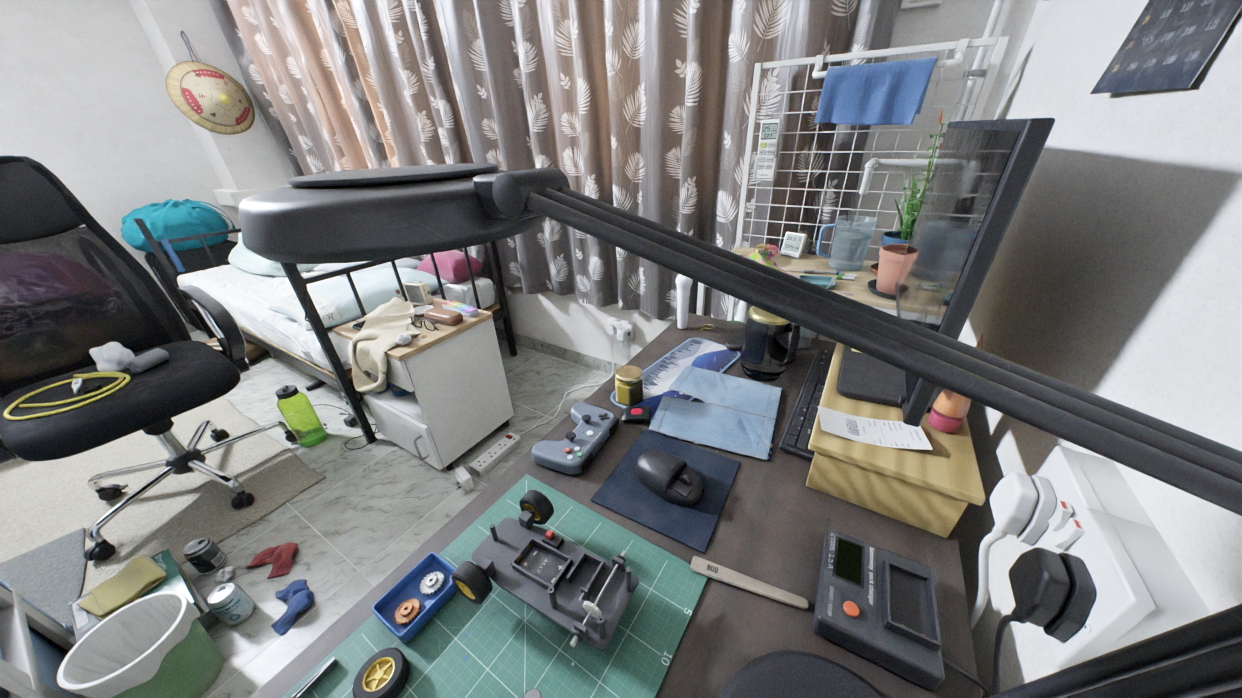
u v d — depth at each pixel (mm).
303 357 1692
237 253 2471
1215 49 325
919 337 129
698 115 1279
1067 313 437
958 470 472
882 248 905
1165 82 361
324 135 2519
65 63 2184
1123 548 251
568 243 1910
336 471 1604
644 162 1492
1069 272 456
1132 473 294
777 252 1215
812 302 139
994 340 620
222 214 2850
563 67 1465
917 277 575
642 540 492
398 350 1297
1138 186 375
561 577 413
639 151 1497
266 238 175
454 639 401
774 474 583
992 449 527
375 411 1620
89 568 1258
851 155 1068
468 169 210
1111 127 450
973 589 478
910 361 121
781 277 152
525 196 171
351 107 2201
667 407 718
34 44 2095
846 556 434
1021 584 284
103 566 1262
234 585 1089
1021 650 363
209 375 1323
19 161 1225
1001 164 326
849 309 136
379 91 1984
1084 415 113
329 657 390
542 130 1648
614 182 1564
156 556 1154
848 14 1033
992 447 529
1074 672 162
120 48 2324
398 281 1688
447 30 1629
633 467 599
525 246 1946
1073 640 258
